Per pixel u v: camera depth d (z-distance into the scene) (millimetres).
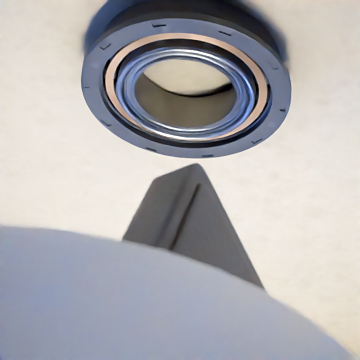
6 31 145
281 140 161
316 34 138
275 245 192
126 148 168
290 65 145
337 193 174
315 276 201
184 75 149
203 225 71
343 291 206
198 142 155
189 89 152
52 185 181
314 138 160
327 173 168
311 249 192
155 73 150
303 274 201
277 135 160
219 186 176
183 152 155
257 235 189
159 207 68
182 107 152
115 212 188
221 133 149
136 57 136
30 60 150
